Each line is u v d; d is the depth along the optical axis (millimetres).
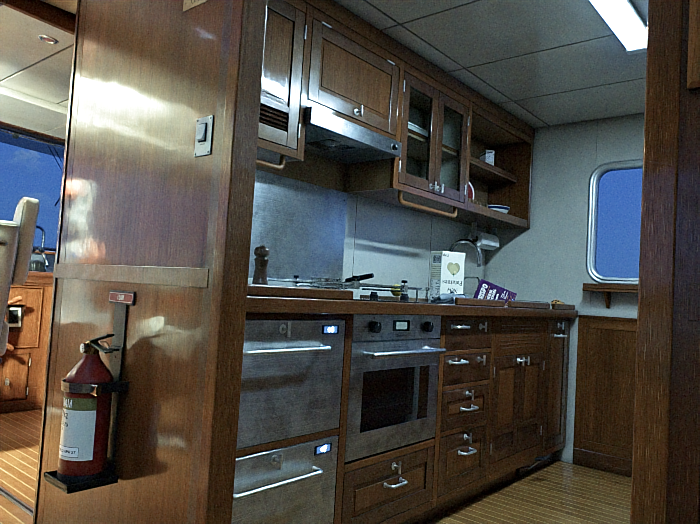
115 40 1675
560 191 3598
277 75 2034
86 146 1741
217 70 1345
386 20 2386
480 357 2619
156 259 1449
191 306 1339
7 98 3399
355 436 1944
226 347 1271
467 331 2523
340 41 2283
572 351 3477
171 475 1339
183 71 1436
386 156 2572
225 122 1300
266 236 2394
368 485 2012
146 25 1569
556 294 3565
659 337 708
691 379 685
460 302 2390
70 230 1767
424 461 2274
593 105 3244
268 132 2002
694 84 695
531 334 3052
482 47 2586
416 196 2757
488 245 3623
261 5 1334
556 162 3629
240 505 1572
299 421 1740
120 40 1656
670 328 702
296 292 1665
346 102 2316
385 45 2501
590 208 3470
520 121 3565
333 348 1853
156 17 1538
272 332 1652
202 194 1345
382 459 2062
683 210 704
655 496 698
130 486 1445
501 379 2793
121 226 1572
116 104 1642
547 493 2856
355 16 2344
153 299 1444
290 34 2084
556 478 3112
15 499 2368
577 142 3554
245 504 1585
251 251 2334
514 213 3753
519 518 2503
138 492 1420
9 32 2597
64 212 1803
